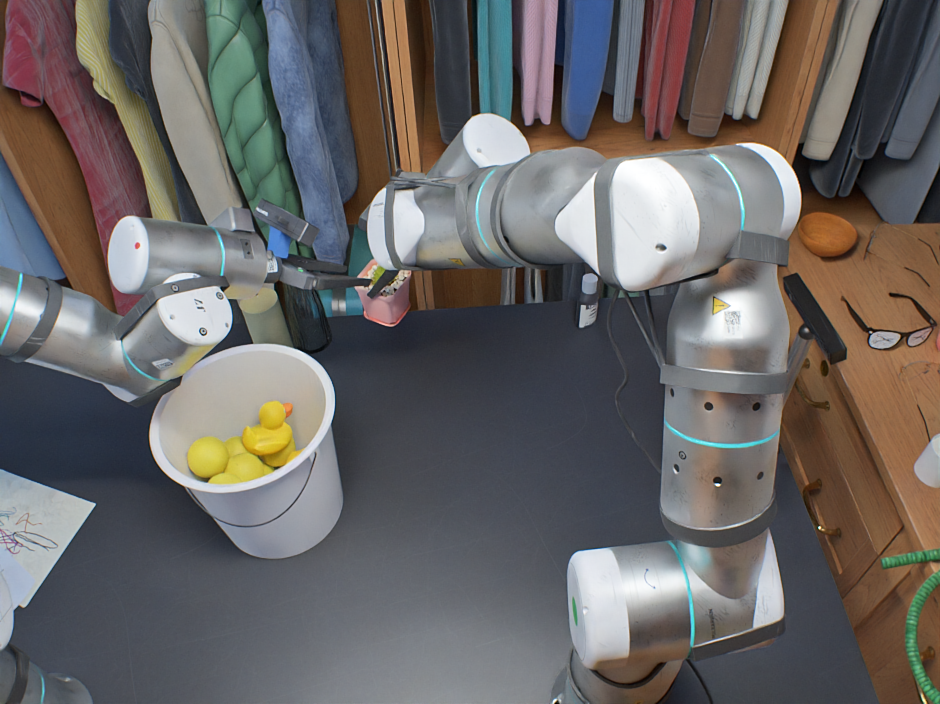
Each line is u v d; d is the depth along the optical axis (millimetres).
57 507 1225
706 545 631
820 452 1350
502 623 1067
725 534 620
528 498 1219
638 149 1448
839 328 1282
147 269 836
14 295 777
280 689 1003
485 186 681
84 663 1028
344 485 1248
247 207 1669
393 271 1080
